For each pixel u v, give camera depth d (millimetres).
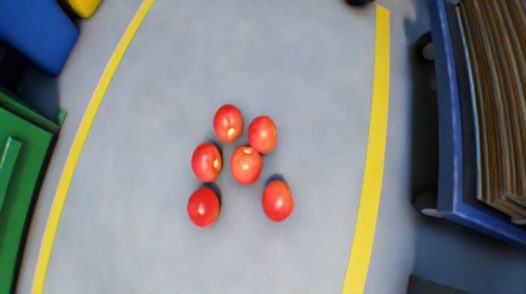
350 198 419
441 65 339
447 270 365
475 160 261
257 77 496
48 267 374
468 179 254
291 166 439
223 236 404
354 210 412
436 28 367
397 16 557
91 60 538
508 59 210
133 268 385
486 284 344
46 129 429
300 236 402
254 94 484
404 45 526
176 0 583
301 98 480
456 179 258
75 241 396
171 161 446
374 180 426
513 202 195
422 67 506
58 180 436
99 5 612
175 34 543
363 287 370
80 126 476
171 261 391
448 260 371
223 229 408
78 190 429
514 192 179
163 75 507
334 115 468
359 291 368
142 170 441
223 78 498
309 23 541
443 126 311
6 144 302
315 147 449
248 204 420
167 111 479
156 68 514
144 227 408
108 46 548
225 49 521
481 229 255
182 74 505
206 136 460
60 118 481
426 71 503
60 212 413
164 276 382
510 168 193
